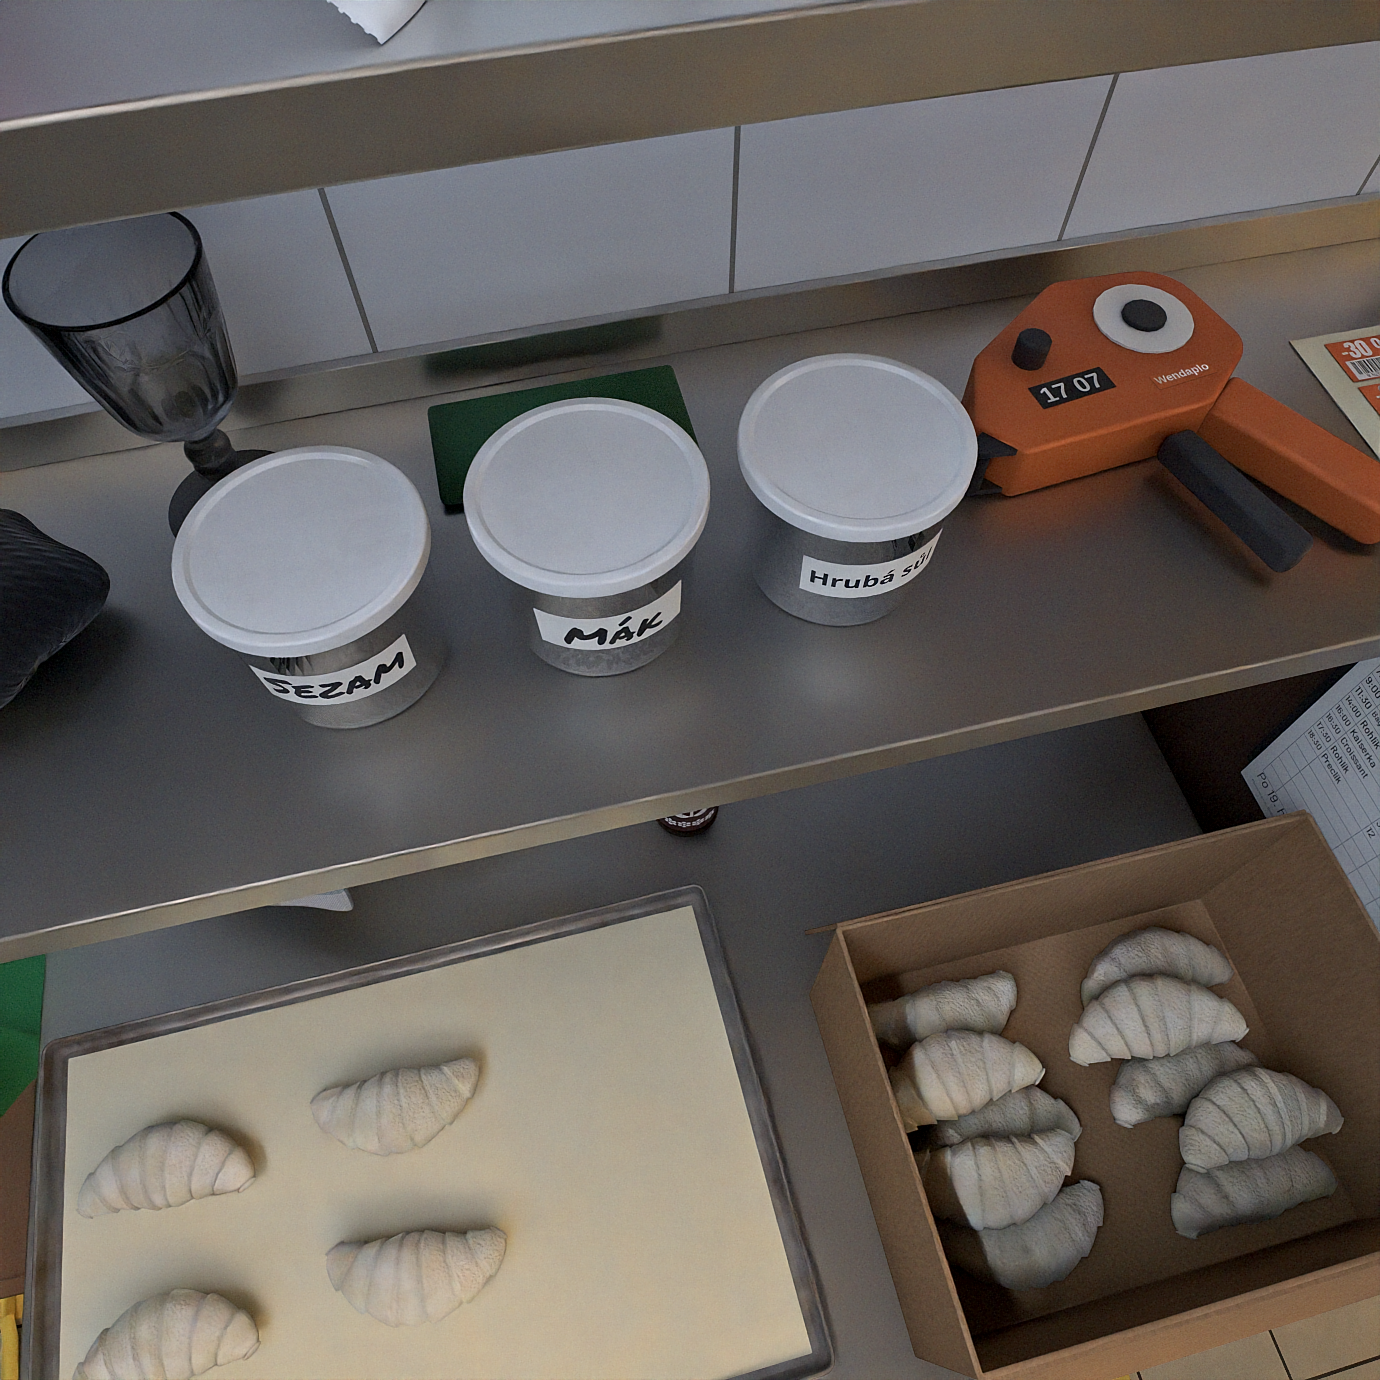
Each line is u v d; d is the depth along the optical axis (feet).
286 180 0.726
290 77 0.672
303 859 1.437
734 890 3.180
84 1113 2.847
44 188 0.690
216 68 0.677
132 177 0.699
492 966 3.051
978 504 1.750
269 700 1.566
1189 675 1.577
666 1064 2.908
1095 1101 2.850
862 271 1.912
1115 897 2.843
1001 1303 2.606
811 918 3.134
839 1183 2.763
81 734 1.538
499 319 1.815
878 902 3.157
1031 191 1.843
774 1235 2.688
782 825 3.287
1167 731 3.478
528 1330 2.583
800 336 1.961
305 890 1.468
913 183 1.772
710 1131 2.818
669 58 0.716
